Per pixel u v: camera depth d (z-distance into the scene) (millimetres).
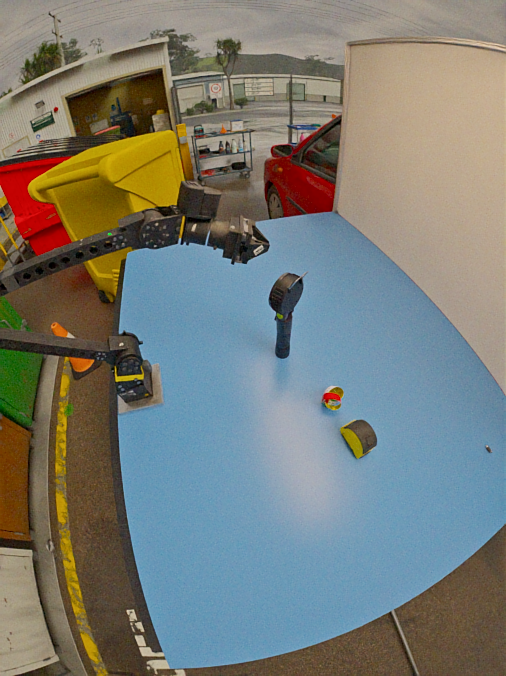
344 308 905
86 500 1170
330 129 1376
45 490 1175
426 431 602
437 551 398
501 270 565
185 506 532
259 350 810
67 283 2515
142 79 6889
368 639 639
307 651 643
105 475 1277
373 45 565
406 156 766
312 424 651
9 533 763
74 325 2075
